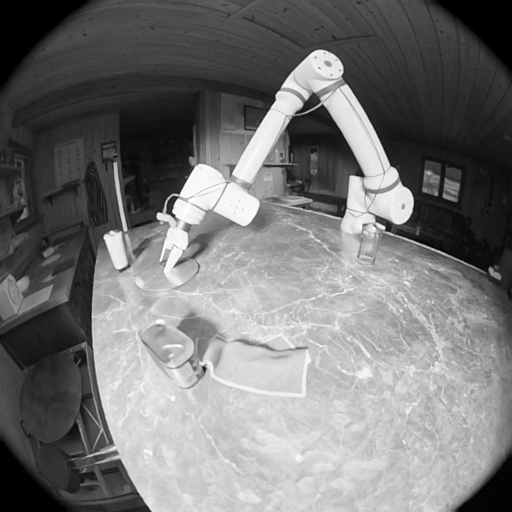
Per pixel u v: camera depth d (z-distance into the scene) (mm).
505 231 1617
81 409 409
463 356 239
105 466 237
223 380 278
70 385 382
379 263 638
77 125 1144
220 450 176
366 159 587
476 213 2362
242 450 178
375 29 363
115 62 559
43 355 475
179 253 532
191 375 254
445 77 473
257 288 522
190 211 525
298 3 306
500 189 1631
